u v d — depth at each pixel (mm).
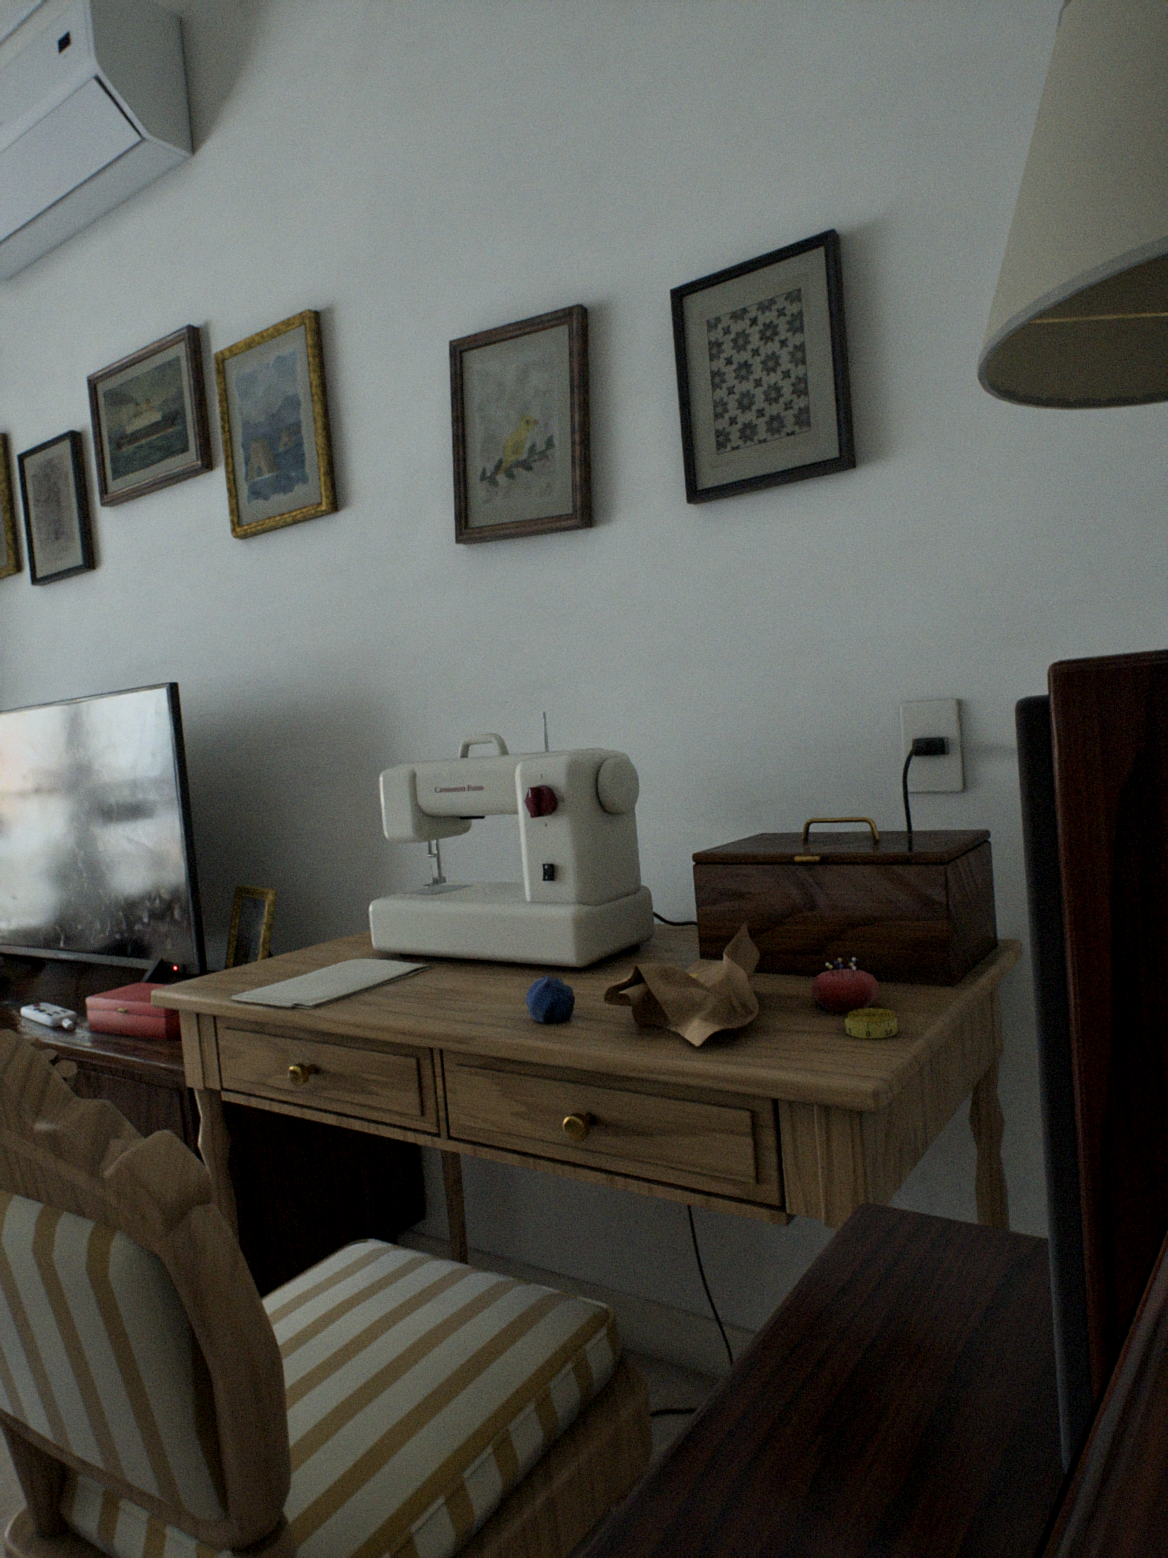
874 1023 885
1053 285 766
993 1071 1196
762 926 1149
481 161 1651
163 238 2143
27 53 2022
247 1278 609
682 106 1441
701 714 1506
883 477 1323
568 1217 1734
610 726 1600
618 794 1246
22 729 2192
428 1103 1092
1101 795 296
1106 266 722
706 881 1185
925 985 1046
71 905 2136
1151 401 1053
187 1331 623
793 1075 816
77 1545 820
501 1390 876
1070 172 775
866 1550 320
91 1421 678
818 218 1343
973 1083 1101
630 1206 1657
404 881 1893
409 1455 802
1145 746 288
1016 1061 1289
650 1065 891
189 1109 1552
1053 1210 323
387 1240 1840
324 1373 908
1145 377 1048
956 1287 462
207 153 2039
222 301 2051
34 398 2486
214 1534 661
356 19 1780
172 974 1976
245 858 2162
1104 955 299
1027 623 1238
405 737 1860
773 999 1041
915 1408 384
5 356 2548
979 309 1240
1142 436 1152
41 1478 824
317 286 1892
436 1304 1010
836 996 965
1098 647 1196
